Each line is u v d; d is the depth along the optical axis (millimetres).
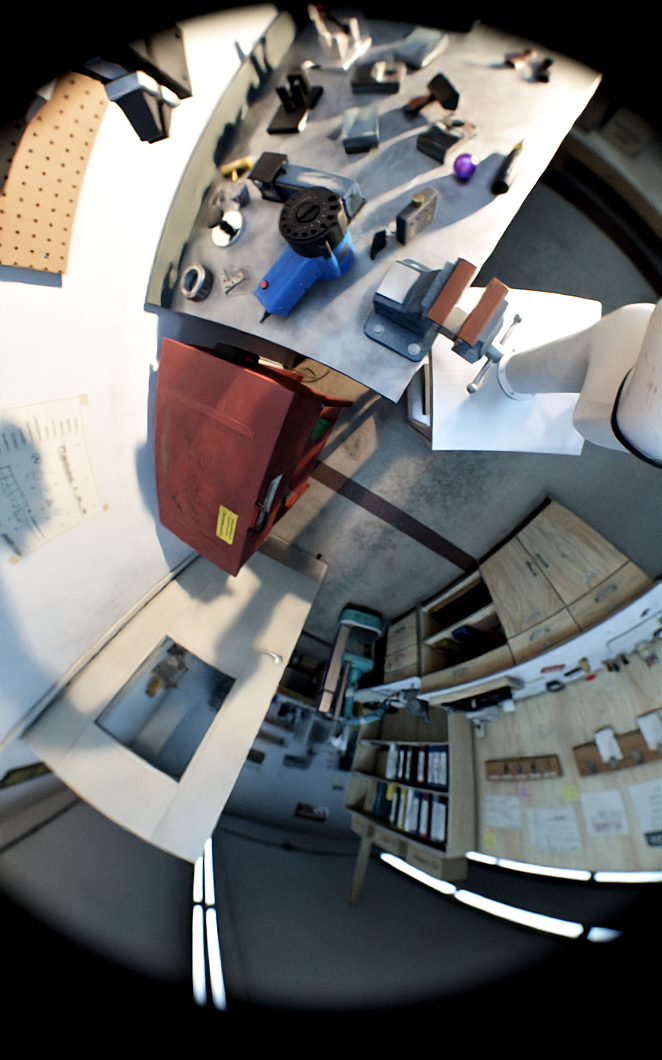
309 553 1903
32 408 202
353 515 1571
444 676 1060
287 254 211
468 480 1204
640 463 698
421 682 1184
